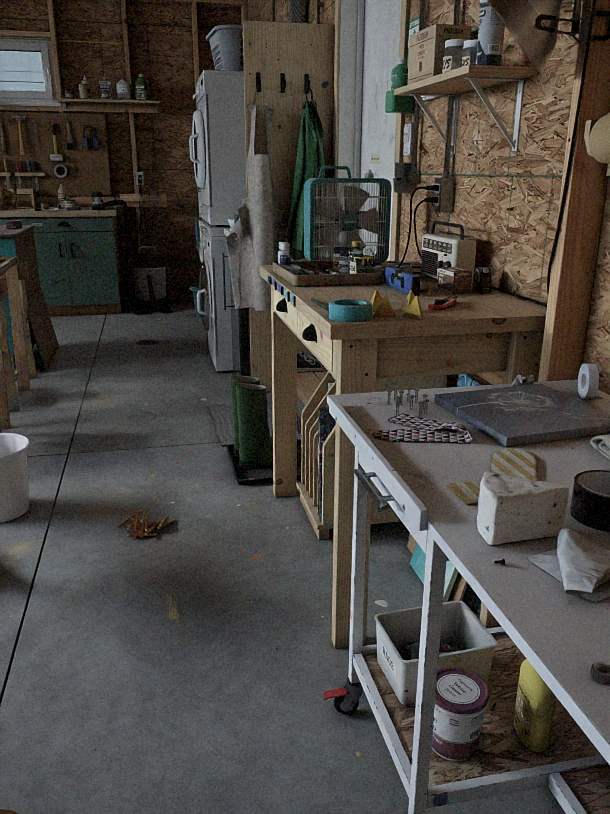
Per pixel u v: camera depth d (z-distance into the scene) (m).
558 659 0.666
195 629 1.957
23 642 1.900
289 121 3.598
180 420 3.594
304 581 2.188
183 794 1.439
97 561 2.295
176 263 6.913
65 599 2.091
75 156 6.263
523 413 1.290
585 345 1.626
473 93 2.089
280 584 2.172
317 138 3.552
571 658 0.668
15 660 1.830
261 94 3.527
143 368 4.535
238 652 1.864
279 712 1.658
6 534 2.462
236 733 1.596
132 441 3.312
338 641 1.874
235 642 1.903
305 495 2.610
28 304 4.375
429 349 1.694
